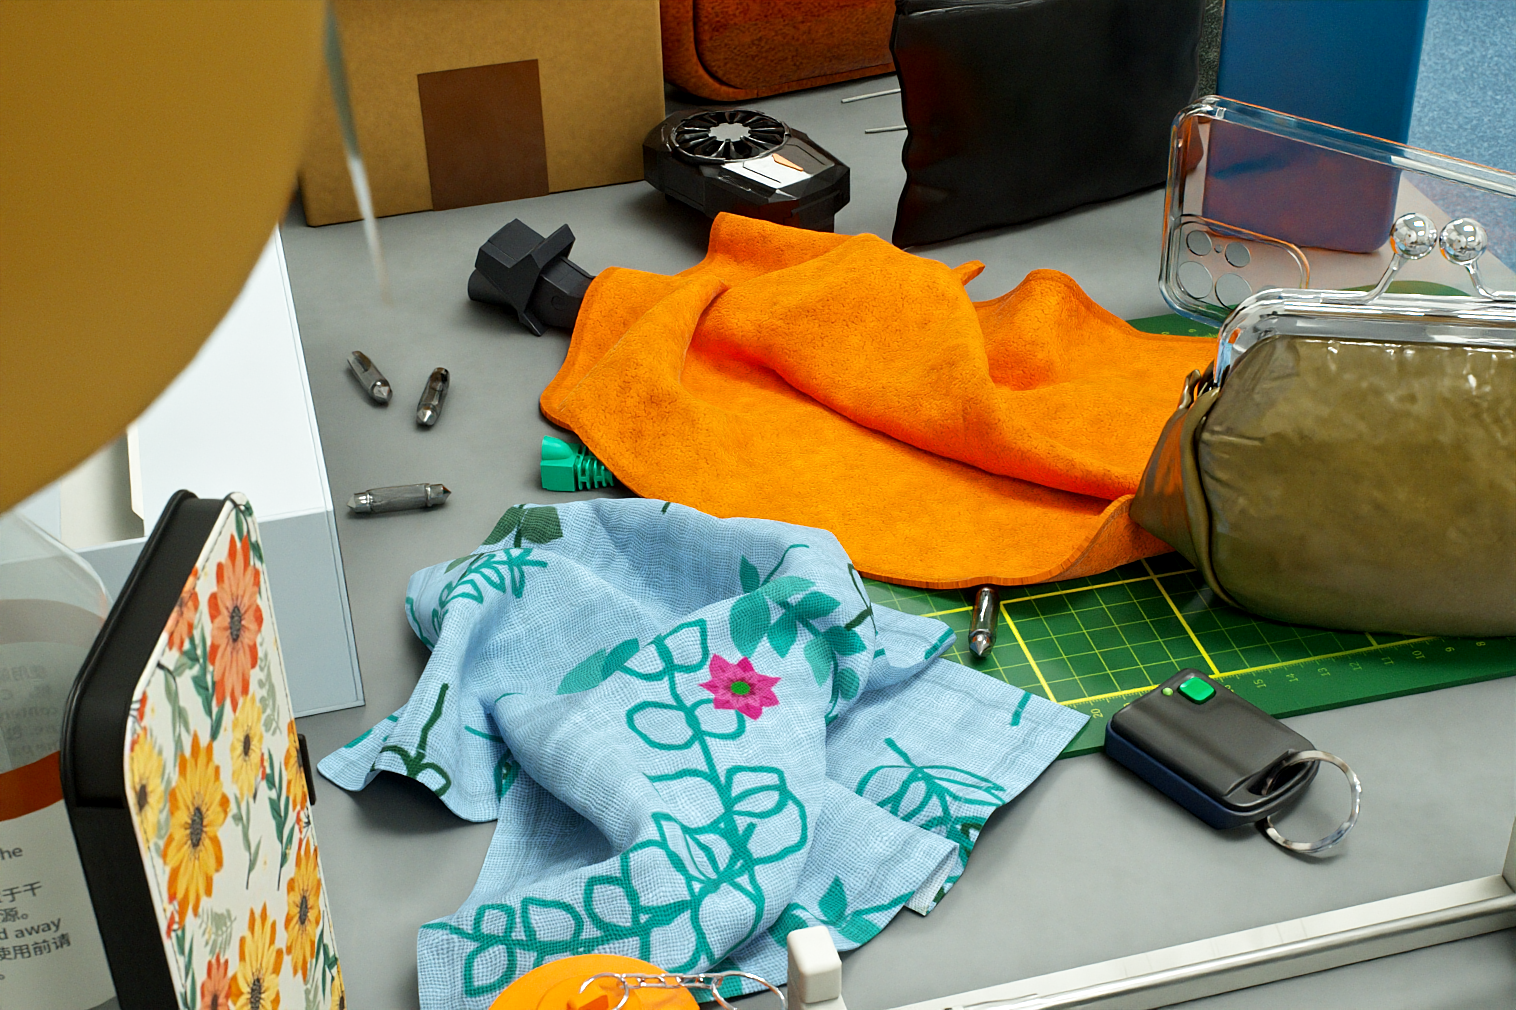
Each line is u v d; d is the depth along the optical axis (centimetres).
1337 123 83.3
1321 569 63.8
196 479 62.5
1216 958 51.4
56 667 55.5
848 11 97.2
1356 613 64.7
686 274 84.4
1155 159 89.4
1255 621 66.9
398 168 89.5
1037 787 61.4
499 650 65.5
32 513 61.3
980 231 88.3
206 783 43.1
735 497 72.1
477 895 58.2
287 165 17.2
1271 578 64.4
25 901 51.1
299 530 61.2
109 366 17.7
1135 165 88.9
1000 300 80.8
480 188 90.9
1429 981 55.2
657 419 73.6
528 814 60.7
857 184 91.9
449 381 79.0
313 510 61.1
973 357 73.2
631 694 59.5
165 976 41.5
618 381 73.9
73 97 16.5
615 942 54.2
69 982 52.8
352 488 74.4
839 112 97.7
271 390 66.3
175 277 17.5
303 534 61.3
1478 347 61.7
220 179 17.1
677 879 54.9
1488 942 56.2
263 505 61.3
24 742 56.8
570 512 70.5
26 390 17.7
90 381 17.8
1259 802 59.1
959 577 68.2
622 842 55.9
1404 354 61.9
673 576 67.2
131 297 17.5
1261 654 65.6
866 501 72.1
